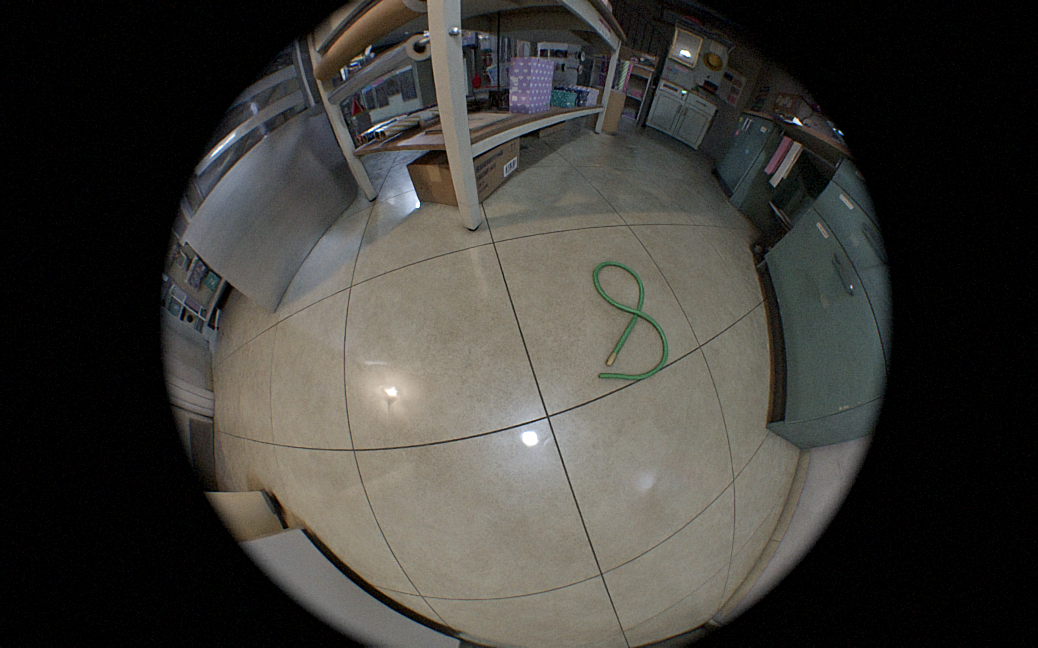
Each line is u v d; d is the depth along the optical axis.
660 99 1.084
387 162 0.844
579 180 0.707
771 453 0.265
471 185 0.419
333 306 0.437
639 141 1.192
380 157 0.911
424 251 0.517
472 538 0.245
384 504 0.253
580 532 0.258
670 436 0.341
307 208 0.437
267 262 0.332
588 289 0.482
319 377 0.352
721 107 0.974
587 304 0.465
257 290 0.310
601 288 0.486
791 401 0.239
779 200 0.554
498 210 0.594
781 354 0.381
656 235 0.594
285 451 0.235
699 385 0.388
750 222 0.871
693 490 0.275
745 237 0.731
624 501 0.285
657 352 0.423
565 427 0.356
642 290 0.479
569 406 0.373
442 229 0.554
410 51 0.098
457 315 0.441
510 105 0.465
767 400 0.353
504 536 0.253
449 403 0.365
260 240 0.270
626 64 0.532
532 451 0.335
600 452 0.335
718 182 1.122
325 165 0.415
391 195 0.656
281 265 0.404
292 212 0.373
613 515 0.272
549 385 0.389
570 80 1.154
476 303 0.455
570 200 0.635
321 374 0.356
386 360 0.390
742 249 0.662
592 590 0.167
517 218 0.579
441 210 0.595
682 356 0.421
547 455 0.333
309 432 0.286
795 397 0.228
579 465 0.324
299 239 0.457
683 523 0.236
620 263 0.512
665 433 0.345
